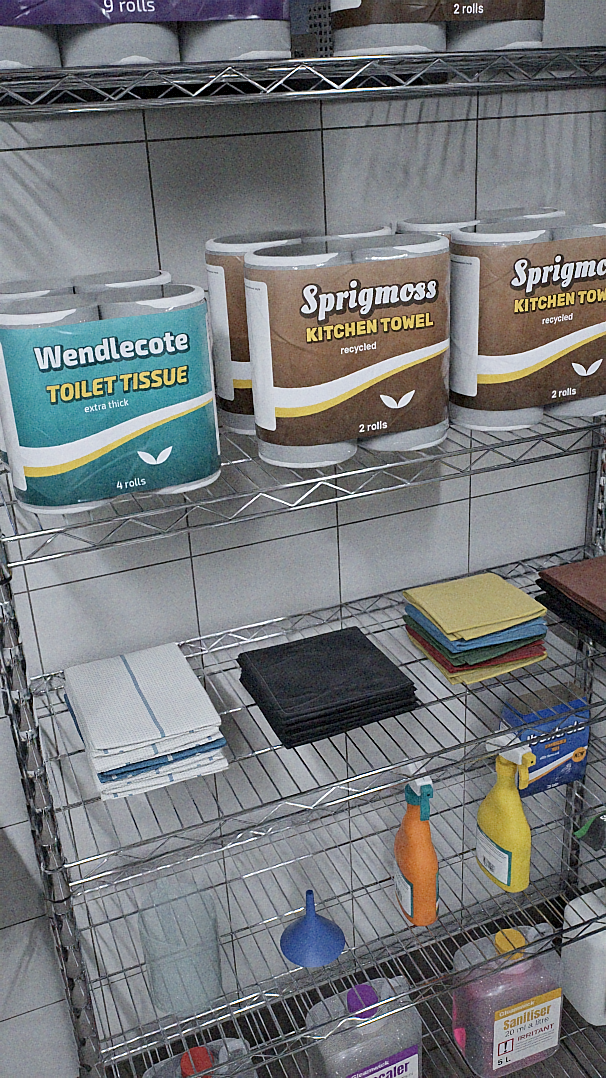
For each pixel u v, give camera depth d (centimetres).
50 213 126.1
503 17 95.9
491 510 170.6
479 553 173.0
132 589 149.8
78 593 146.7
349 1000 157.4
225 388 117.7
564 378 114.4
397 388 106.1
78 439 95.0
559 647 188.8
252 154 133.1
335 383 103.2
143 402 96.4
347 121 136.4
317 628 165.6
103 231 129.4
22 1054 174.7
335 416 104.7
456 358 114.1
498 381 111.9
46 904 161.2
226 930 182.5
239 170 133.2
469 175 146.3
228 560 154.4
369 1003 156.7
